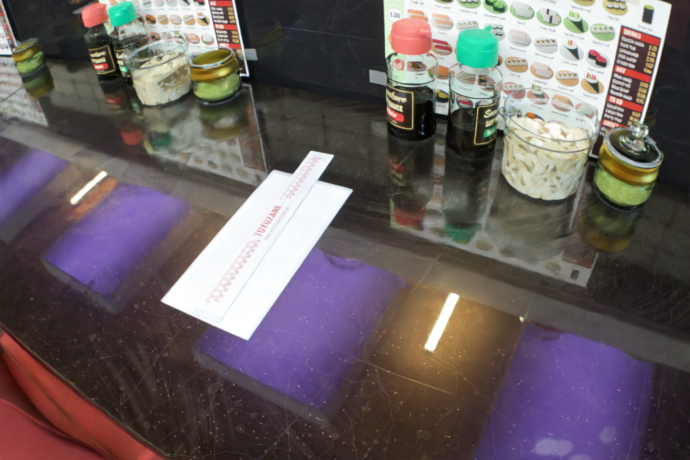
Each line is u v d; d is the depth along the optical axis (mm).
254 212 539
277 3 649
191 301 460
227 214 542
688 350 356
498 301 426
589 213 490
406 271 462
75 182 622
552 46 490
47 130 744
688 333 368
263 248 497
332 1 607
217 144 642
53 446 460
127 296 472
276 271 477
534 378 368
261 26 690
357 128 636
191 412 378
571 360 373
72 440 495
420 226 501
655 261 432
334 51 661
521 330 402
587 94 503
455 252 472
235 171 596
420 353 399
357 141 615
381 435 352
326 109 676
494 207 511
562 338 390
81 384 401
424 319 422
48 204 595
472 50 481
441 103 621
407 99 556
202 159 622
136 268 498
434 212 514
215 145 641
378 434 353
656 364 354
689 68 415
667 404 326
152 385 398
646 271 426
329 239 501
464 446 337
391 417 362
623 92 475
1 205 610
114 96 792
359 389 382
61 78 900
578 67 488
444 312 425
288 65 717
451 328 413
